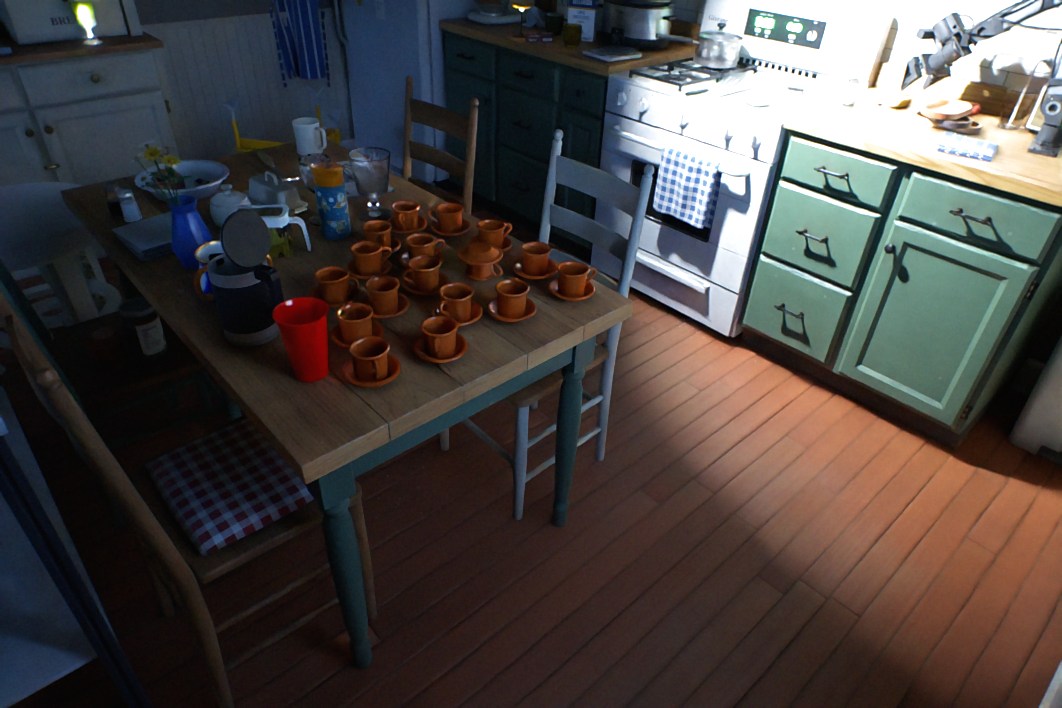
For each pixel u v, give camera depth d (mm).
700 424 2351
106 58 2797
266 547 1332
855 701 1578
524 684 1581
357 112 4018
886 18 2396
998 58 2256
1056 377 2141
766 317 2561
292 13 3581
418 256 1512
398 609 1727
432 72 3456
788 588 1822
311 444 1112
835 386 2538
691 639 1690
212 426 2250
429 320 1310
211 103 3555
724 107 2351
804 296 2410
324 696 1541
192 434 2215
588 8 2928
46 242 2064
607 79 2723
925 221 2022
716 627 1720
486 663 1619
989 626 1752
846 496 2102
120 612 1691
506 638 1673
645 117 2612
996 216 1882
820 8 2543
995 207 1875
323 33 3688
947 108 2184
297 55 3675
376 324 1372
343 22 3769
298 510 1397
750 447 2266
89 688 1535
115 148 2969
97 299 2637
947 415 2189
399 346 1345
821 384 2563
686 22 3012
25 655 1355
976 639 1720
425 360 1284
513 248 1708
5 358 2504
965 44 2082
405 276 1572
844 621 1748
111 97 2883
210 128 3607
